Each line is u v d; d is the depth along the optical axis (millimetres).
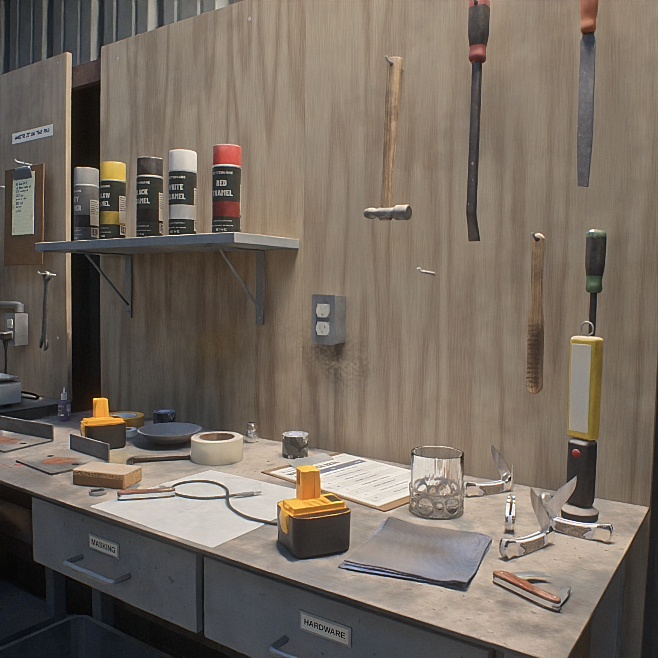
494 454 1171
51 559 1197
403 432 1367
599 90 1121
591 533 948
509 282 1227
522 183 1205
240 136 1587
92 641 1742
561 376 1179
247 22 1561
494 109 1228
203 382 1691
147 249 1592
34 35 2459
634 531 986
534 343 1159
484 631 691
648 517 1104
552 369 1188
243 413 1617
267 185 1546
